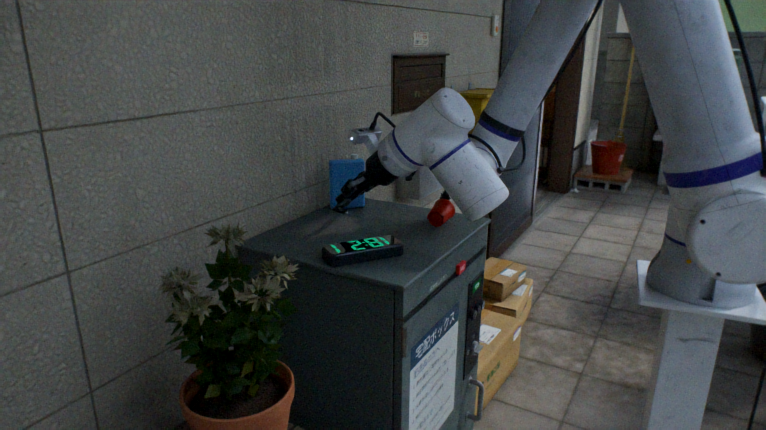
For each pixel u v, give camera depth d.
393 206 1.421
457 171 1.035
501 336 1.819
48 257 0.822
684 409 1.167
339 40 1.377
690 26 0.813
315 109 1.337
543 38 1.042
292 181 1.303
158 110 0.950
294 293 1.111
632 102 4.889
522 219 3.305
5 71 0.732
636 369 1.951
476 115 1.965
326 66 1.347
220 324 0.804
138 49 0.898
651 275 1.134
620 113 4.965
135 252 0.955
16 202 0.770
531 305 2.436
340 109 1.429
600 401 1.777
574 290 2.583
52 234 0.822
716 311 1.027
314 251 1.115
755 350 2.018
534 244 3.178
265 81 1.170
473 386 1.440
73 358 0.883
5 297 0.777
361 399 1.091
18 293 0.792
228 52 1.067
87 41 0.822
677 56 0.831
